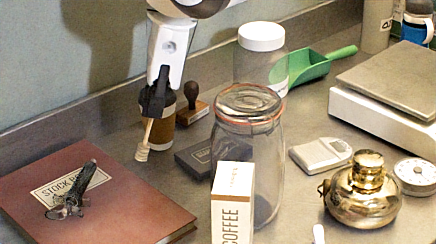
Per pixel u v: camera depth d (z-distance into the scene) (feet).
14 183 3.713
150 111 3.572
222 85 4.736
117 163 3.862
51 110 3.910
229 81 4.782
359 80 4.191
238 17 4.739
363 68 4.320
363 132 4.231
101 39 4.033
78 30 3.898
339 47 5.210
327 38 5.342
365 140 4.158
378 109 4.061
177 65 3.325
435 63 4.375
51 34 3.786
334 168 3.924
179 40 3.260
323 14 5.197
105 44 4.068
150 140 4.044
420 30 4.737
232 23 4.723
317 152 3.967
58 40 3.834
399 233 3.452
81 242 3.317
